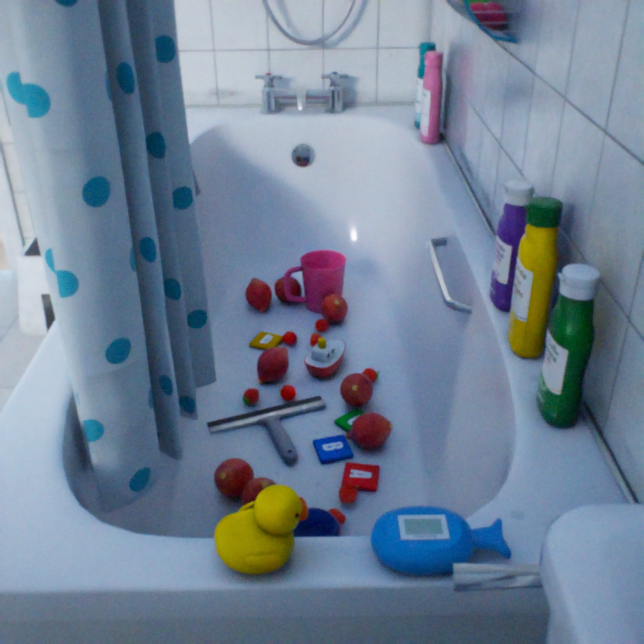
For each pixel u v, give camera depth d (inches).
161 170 33.72
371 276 81.76
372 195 82.07
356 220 83.59
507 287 42.06
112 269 30.11
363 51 81.25
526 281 36.74
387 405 62.49
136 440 34.15
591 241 33.92
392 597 26.57
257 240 83.97
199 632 27.66
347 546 27.86
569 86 36.57
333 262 77.18
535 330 37.71
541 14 40.92
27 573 26.92
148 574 26.82
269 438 59.10
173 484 53.64
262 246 84.06
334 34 78.23
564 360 31.94
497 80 50.89
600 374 33.10
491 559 27.24
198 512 51.98
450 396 52.55
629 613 13.54
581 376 32.45
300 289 77.15
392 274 78.47
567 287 31.04
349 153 81.62
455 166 65.10
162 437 37.78
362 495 53.41
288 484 54.50
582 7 34.65
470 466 45.25
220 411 62.06
